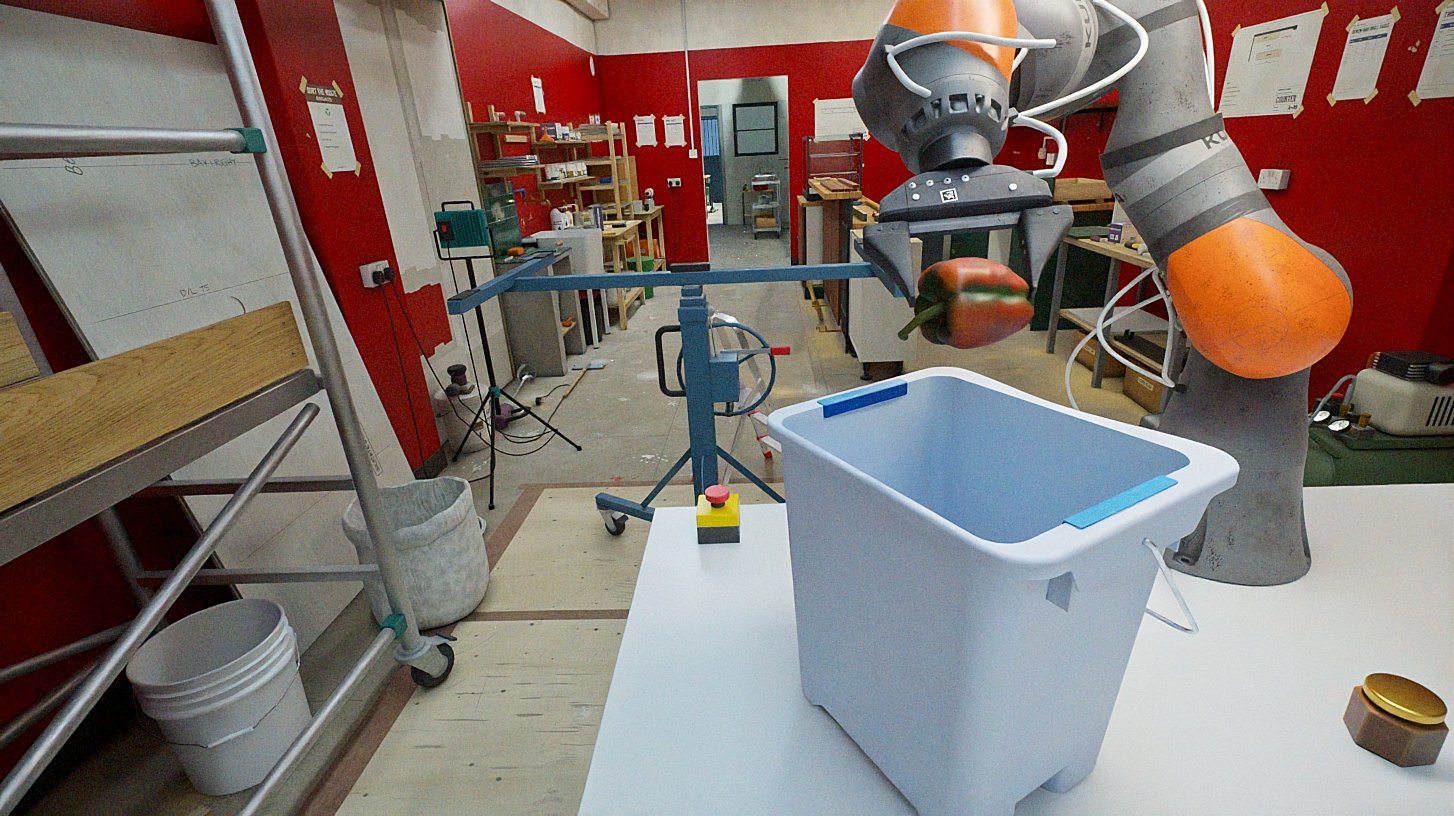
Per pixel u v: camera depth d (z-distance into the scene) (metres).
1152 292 4.346
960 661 0.507
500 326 4.358
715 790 0.665
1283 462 0.887
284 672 1.689
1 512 0.948
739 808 0.646
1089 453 0.635
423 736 1.780
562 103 6.032
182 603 2.066
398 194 3.217
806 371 4.413
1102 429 0.620
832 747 0.704
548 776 1.644
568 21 6.313
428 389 3.431
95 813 1.635
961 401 0.760
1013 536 0.725
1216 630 0.840
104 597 1.837
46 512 0.990
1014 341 4.798
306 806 1.609
